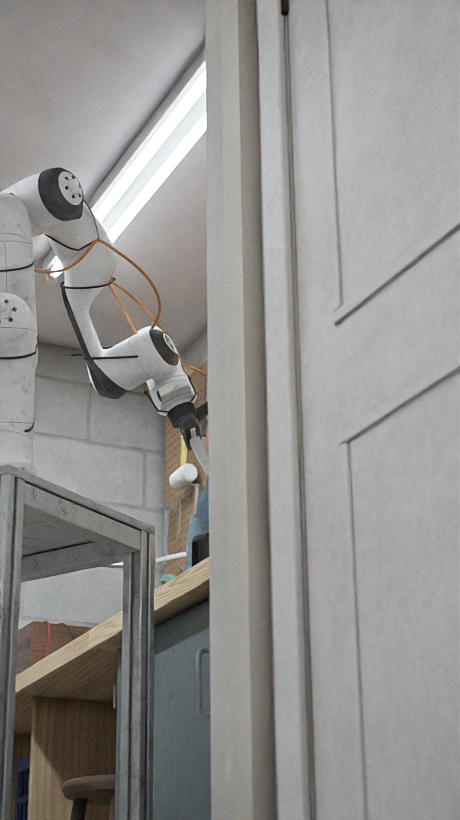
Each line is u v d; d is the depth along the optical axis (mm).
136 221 3960
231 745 1846
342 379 1795
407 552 1593
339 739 1663
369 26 1880
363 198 1820
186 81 3301
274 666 1807
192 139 3451
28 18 3132
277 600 1827
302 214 1975
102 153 3638
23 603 4334
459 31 1668
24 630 3789
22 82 3351
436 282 1627
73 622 4385
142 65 3295
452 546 1514
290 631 1781
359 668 1647
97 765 3628
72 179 2682
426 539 1562
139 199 3718
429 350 1618
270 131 2080
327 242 1892
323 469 1803
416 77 1744
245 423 1963
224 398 2040
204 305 4448
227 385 2038
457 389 1553
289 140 2048
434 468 1570
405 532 1603
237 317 2043
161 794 2753
